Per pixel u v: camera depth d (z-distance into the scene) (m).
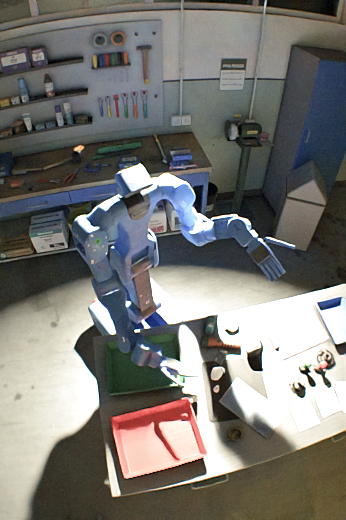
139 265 1.585
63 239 2.659
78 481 1.646
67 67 2.095
